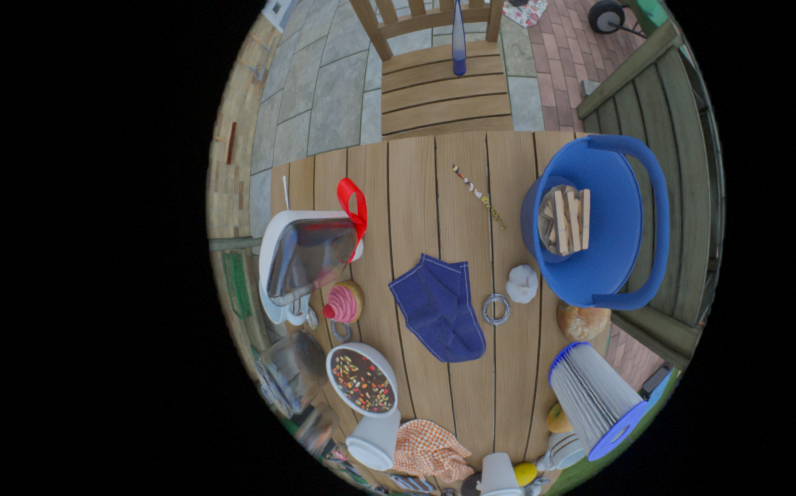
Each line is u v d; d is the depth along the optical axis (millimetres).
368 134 1052
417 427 287
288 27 1093
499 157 313
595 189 268
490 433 295
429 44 1071
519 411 298
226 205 713
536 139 314
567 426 229
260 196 1037
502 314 305
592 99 880
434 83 604
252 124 1004
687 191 367
